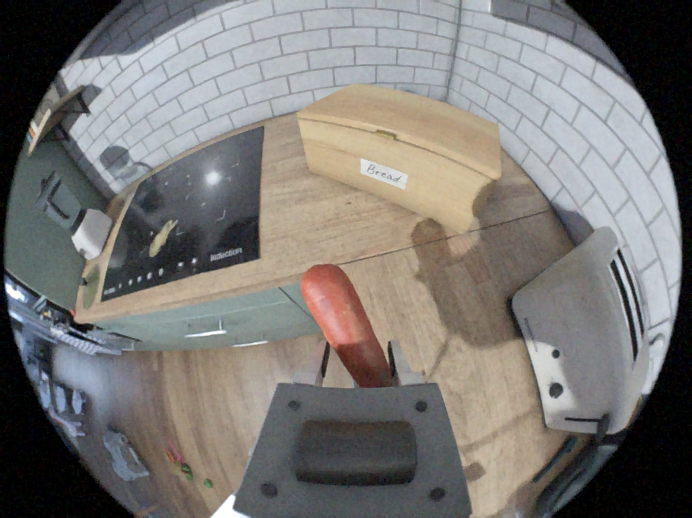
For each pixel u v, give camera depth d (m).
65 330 0.226
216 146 0.550
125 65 0.173
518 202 0.374
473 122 0.279
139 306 0.302
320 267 0.154
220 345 0.930
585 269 0.115
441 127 0.261
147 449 0.578
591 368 0.088
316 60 0.454
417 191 0.324
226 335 0.717
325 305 0.143
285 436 0.068
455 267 0.312
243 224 0.374
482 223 0.350
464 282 0.298
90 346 0.447
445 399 0.218
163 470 0.503
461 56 0.422
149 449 0.586
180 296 0.313
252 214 0.384
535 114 0.299
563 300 0.150
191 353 1.067
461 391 0.220
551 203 0.364
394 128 0.257
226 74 0.406
